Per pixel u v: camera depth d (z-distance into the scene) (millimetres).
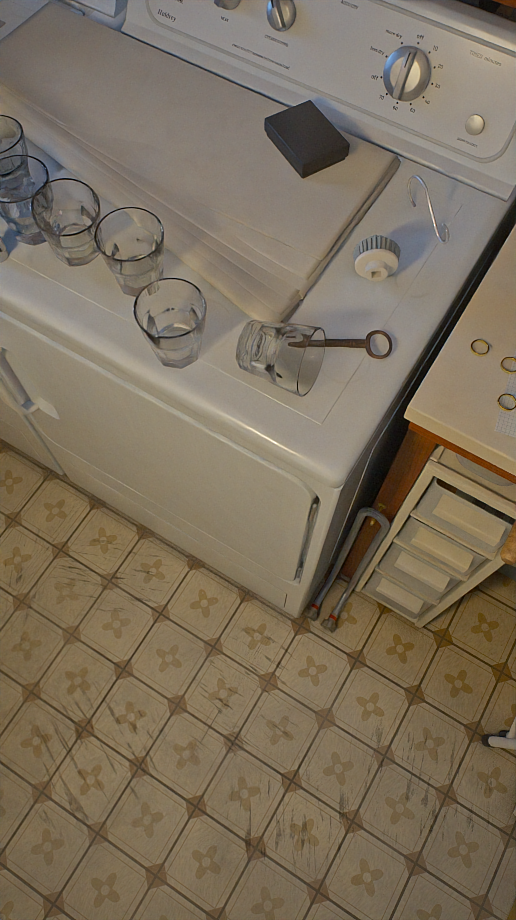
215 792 1488
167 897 1410
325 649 1610
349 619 1638
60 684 1575
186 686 1575
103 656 1600
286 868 1432
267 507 1027
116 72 1036
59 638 1616
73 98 1013
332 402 833
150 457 1152
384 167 965
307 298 894
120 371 898
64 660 1596
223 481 1040
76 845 1446
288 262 904
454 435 830
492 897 1414
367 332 874
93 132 987
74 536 1716
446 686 1578
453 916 1400
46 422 1354
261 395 838
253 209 935
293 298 881
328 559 1426
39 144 972
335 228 920
